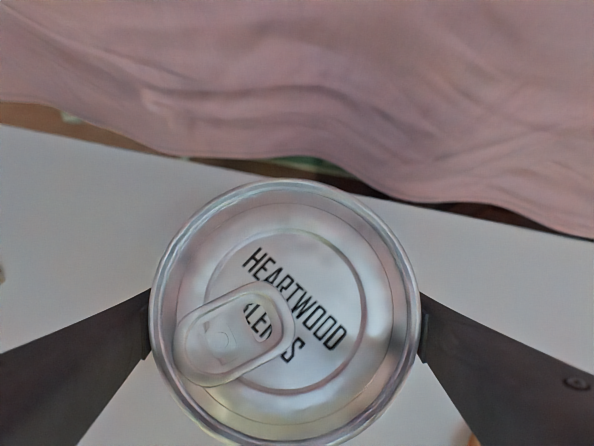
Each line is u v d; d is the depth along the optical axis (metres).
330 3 0.122
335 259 0.121
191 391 0.115
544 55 0.105
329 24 0.131
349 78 0.156
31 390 0.071
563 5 0.090
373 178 0.230
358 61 0.144
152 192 0.242
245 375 0.115
